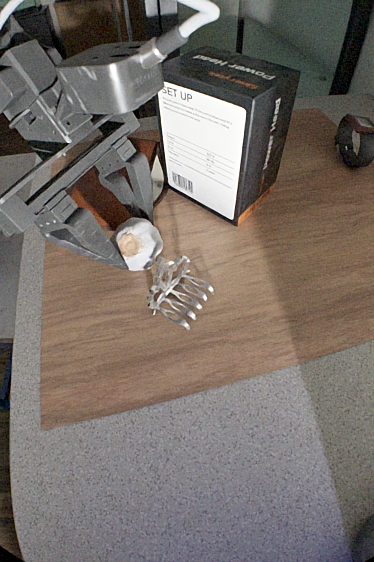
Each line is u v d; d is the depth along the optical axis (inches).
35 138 7.87
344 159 15.10
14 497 7.15
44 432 8.23
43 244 12.43
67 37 89.04
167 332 9.97
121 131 9.65
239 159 9.98
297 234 12.36
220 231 12.55
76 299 10.79
